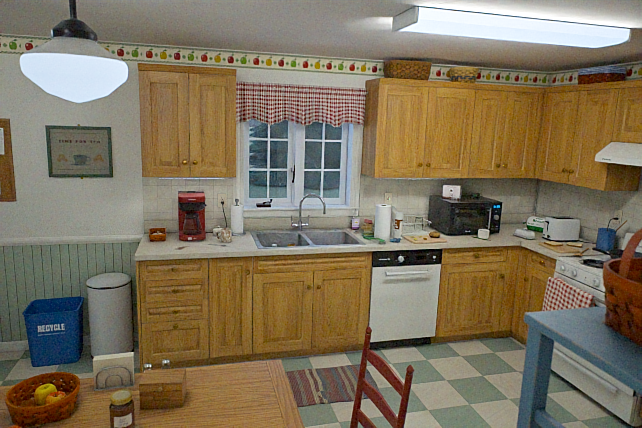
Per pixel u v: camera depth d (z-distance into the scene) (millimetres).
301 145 4071
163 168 3393
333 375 3454
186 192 3648
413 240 3741
